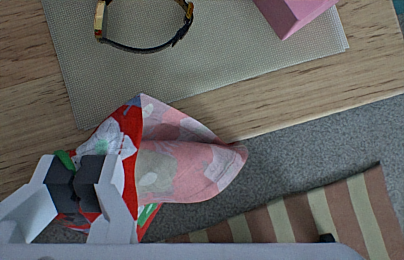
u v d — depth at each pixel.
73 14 0.276
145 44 0.276
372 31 0.282
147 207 0.305
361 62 0.281
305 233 1.015
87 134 0.275
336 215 1.017
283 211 1.011
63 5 0.276
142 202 0.231
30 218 0.141
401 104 1.041
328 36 0.280
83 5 0.277
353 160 1.033
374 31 0.282
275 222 1.011
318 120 1.035
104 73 0.275
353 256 0.110
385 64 0.282
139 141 0.175
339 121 1.036
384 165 1.034
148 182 0.198
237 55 0.278
